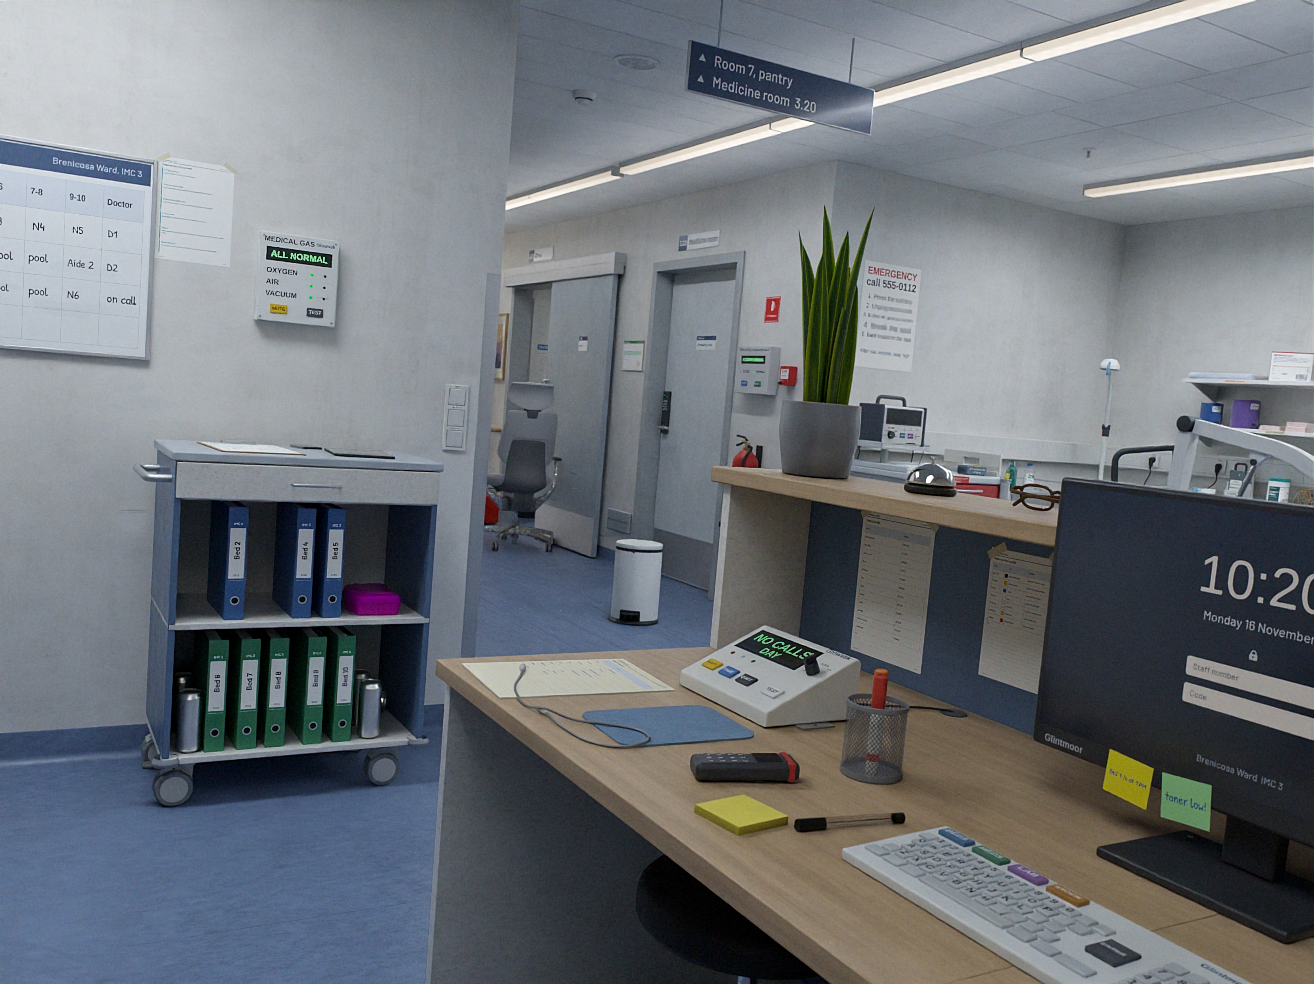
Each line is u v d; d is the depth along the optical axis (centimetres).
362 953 238.1
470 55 371.2
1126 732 130.6
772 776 140.5
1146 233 718.1
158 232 331.2
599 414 831.9
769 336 660.5
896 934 102.5
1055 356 712.0
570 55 462.3
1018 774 153.2
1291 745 113.9
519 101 543.1
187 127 331.9
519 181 752.7
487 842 196.3
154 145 328.1
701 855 116.9
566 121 575.3
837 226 616.0
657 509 793.1
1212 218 678.7
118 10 319.7
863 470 603.9
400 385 372.3
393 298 367.8
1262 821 116.3
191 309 338.1
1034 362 703.3
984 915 104.4
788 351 643.8
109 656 337.9
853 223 621.2
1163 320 705.7
